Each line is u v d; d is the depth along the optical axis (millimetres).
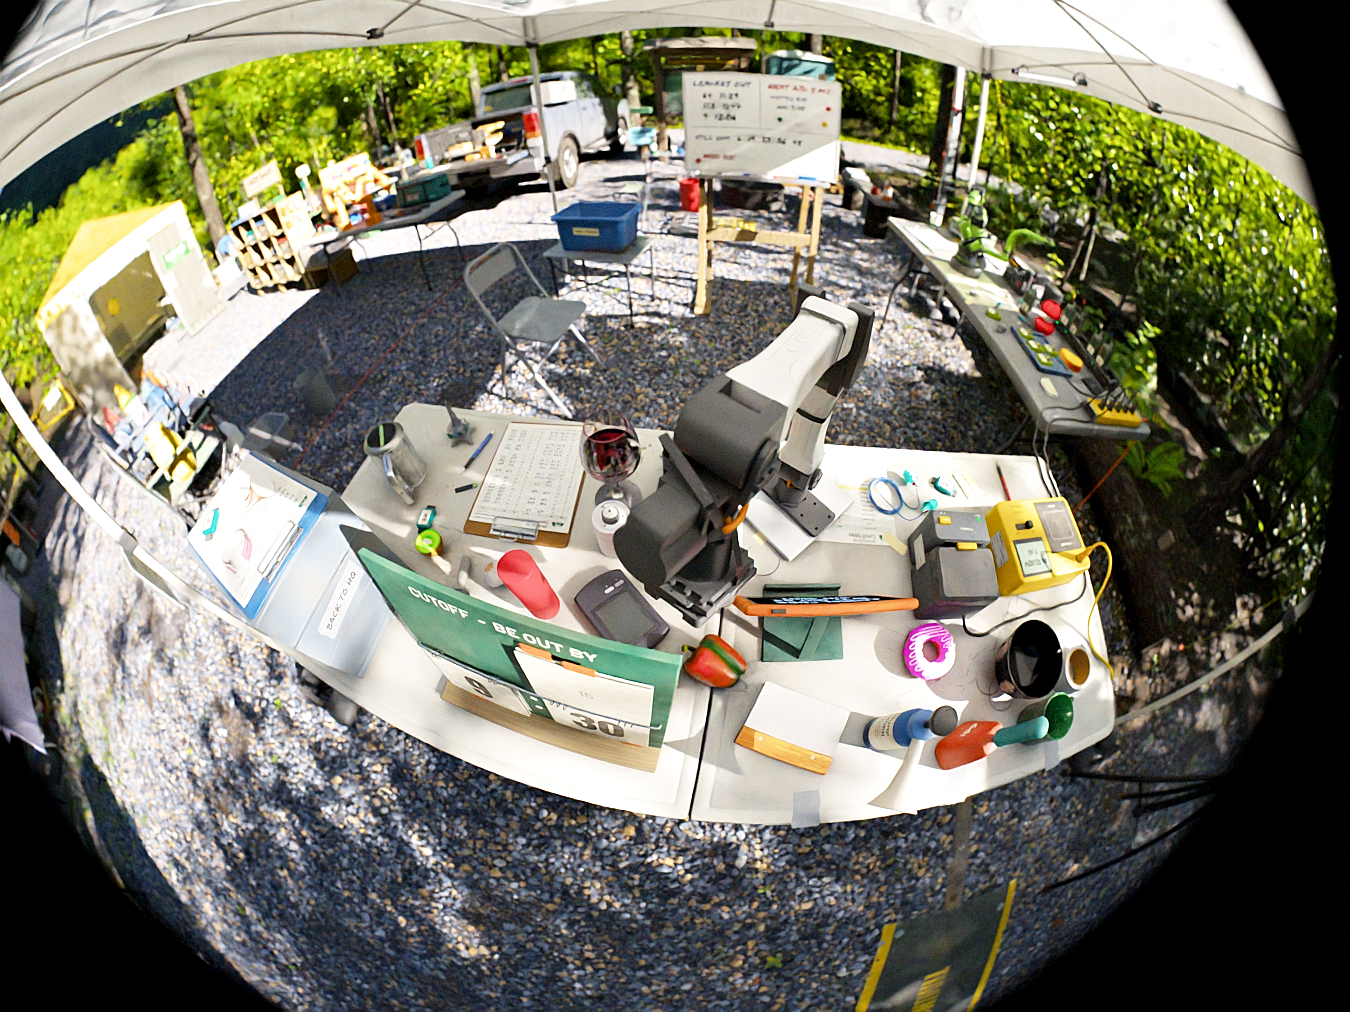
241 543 410
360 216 3346
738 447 288
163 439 1149
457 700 497
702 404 314
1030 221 2976
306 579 436
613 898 541
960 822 481
